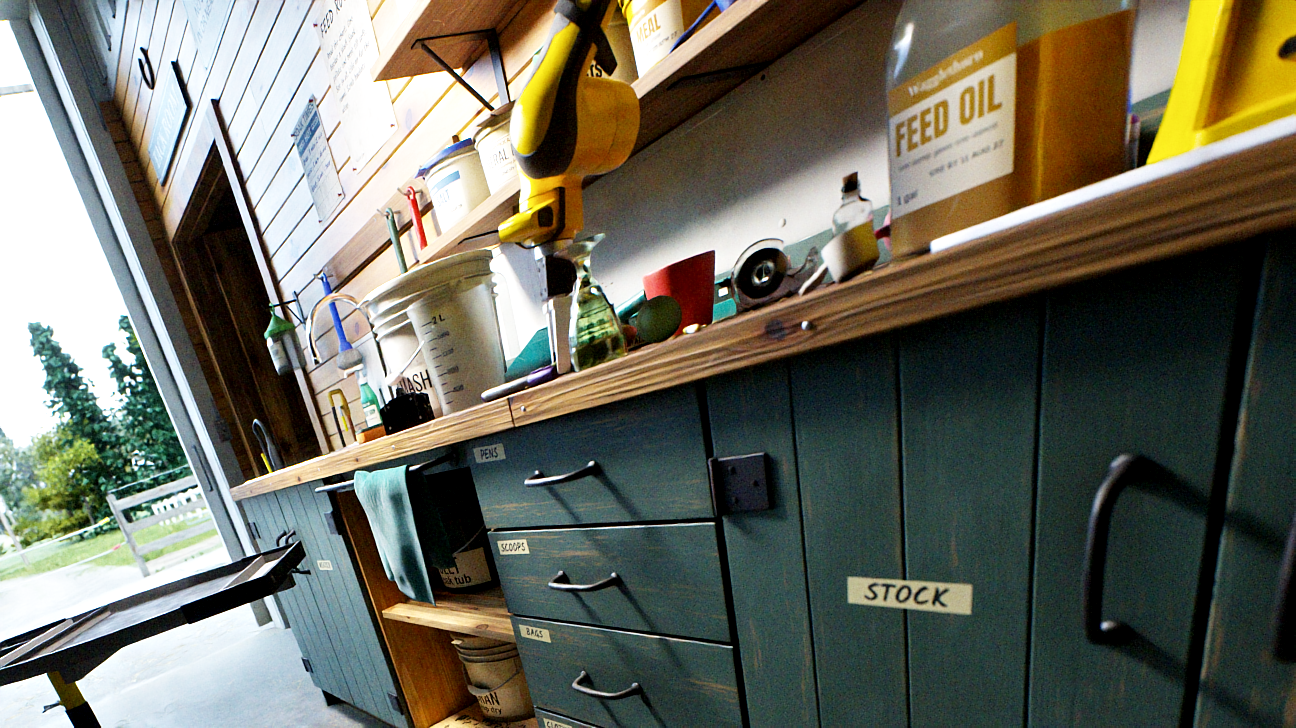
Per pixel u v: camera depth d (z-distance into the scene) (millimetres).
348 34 1830
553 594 1152
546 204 951
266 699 3194
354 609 2000
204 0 2347
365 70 1835
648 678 1043
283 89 2194
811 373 653
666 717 1048
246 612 5452
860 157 1030
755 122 1125
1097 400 497
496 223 1490
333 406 2883
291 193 2435
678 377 747
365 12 1746
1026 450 543
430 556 1412
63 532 47781
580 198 978
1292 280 405
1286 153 375
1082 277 460
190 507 11677
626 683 1093
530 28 1389
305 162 2263
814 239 1114
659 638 985
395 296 1407
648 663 1028
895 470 629
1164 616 518
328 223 2312
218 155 2829
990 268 496
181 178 3128
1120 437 495
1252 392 436
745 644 860
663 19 1004
